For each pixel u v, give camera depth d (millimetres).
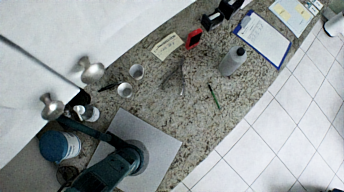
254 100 820
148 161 681
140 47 853
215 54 865
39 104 180
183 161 741
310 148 1676
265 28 919
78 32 152
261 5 967
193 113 792
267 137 1688
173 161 739
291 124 1732
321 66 1936
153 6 211
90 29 162
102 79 806
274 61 872
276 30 923
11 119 160
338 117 1783
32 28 108
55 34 131
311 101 1810
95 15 162
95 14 161
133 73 809
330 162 1644
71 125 536
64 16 125
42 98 173
